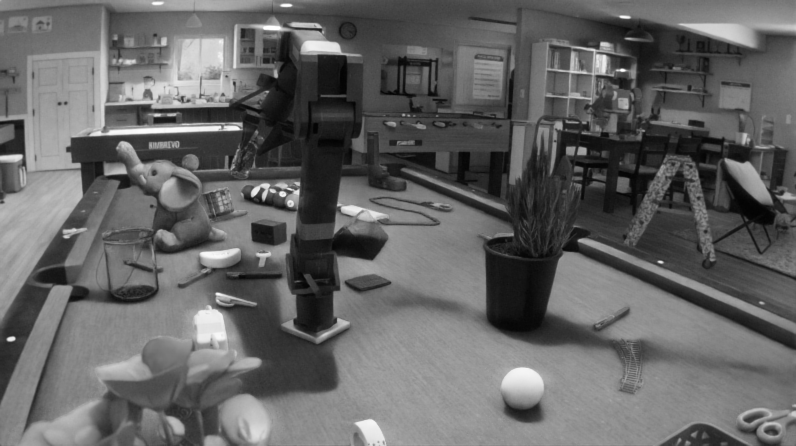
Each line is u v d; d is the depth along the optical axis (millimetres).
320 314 869
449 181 2144
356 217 1373
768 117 6076
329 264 870
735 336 894
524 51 7205
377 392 722
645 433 624
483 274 1211
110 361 735
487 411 684
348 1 7270
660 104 7826
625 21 7235
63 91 6517
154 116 4320
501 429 644
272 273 1129
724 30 5513
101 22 6520
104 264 1142
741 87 6411
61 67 6422
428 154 9247
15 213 4366
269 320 927
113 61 7462
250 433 247
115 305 933
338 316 961
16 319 740
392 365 797
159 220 1250
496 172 5006
